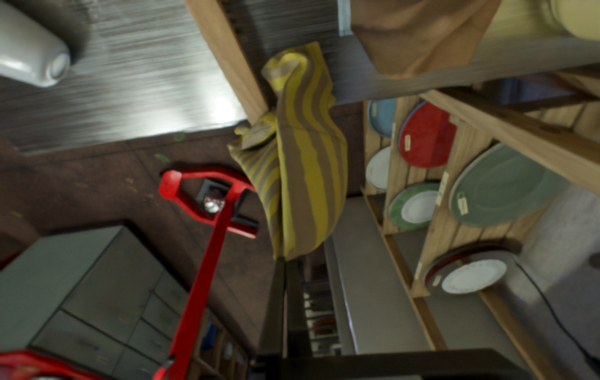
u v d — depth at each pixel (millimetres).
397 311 923
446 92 496
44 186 1354
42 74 226
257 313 2534
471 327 843
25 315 1042
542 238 671
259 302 2385
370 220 1339
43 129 307
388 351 820
